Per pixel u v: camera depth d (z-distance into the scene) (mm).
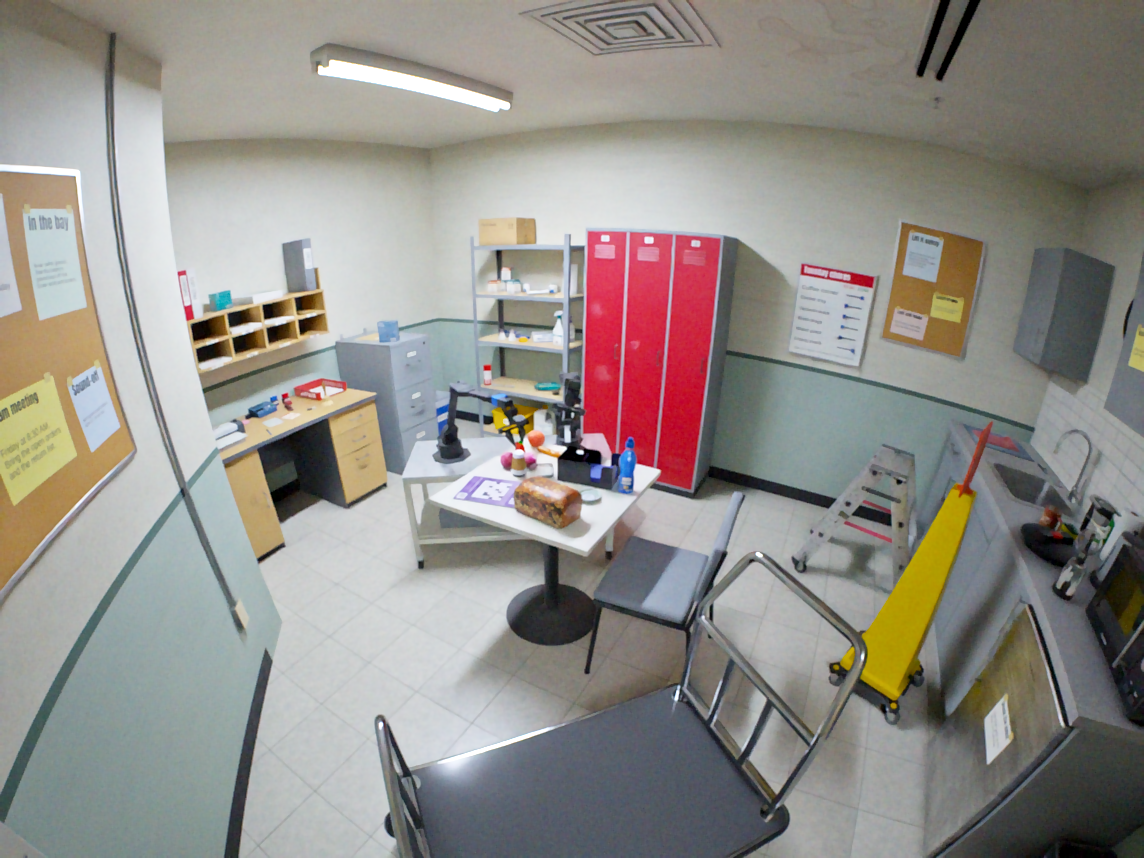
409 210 3590
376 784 1615
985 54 813
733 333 3170
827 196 2427
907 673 1829
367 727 1831
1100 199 1409
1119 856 742
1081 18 418
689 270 2701
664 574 1972
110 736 858
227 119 1751
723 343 3120
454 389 2332
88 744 767
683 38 1322
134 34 683
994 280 2129
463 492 1985
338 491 3252
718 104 2153
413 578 2674
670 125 2635
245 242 2518
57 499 798
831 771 1649
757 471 3562
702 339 2874
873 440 3008
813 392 3081
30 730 594
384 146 3112
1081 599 1119
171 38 800
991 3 555
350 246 3244
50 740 645
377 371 3336
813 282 2727
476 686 2052
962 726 1395
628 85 1979
